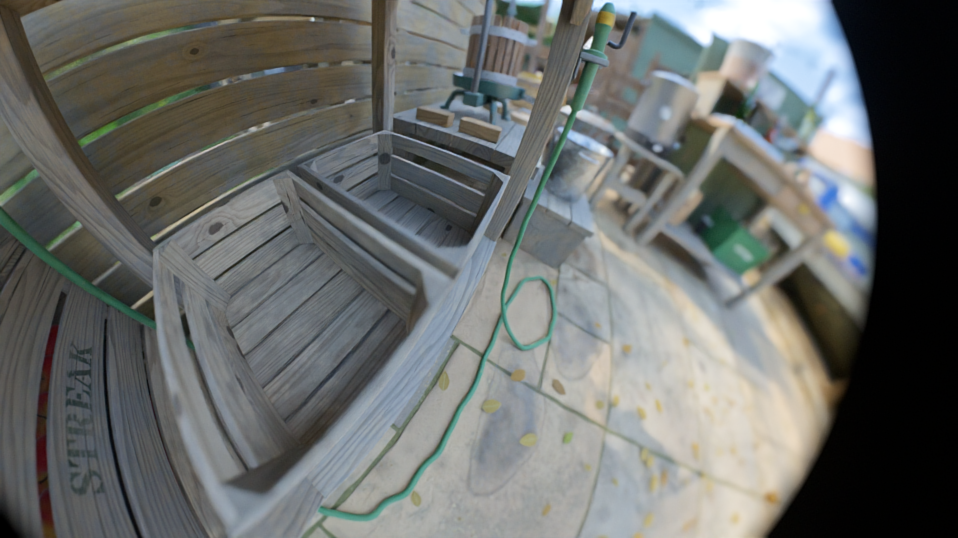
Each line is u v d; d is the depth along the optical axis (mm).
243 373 231
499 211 488
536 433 298
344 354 312
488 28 447
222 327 280
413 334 166
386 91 536
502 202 469
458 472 261
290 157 533
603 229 885
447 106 859
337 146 659
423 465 272
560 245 629
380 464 281
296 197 397
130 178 215
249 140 412
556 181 631
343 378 281
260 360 282
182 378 112
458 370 449
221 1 207
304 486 142
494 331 516
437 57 856
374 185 661
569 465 213
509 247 785
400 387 283
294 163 552
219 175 384
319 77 478
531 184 713
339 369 292
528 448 275
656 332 400
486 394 395
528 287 637
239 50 290
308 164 404
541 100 296
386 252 255
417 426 348
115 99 145
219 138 349
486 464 266
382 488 240
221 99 314
